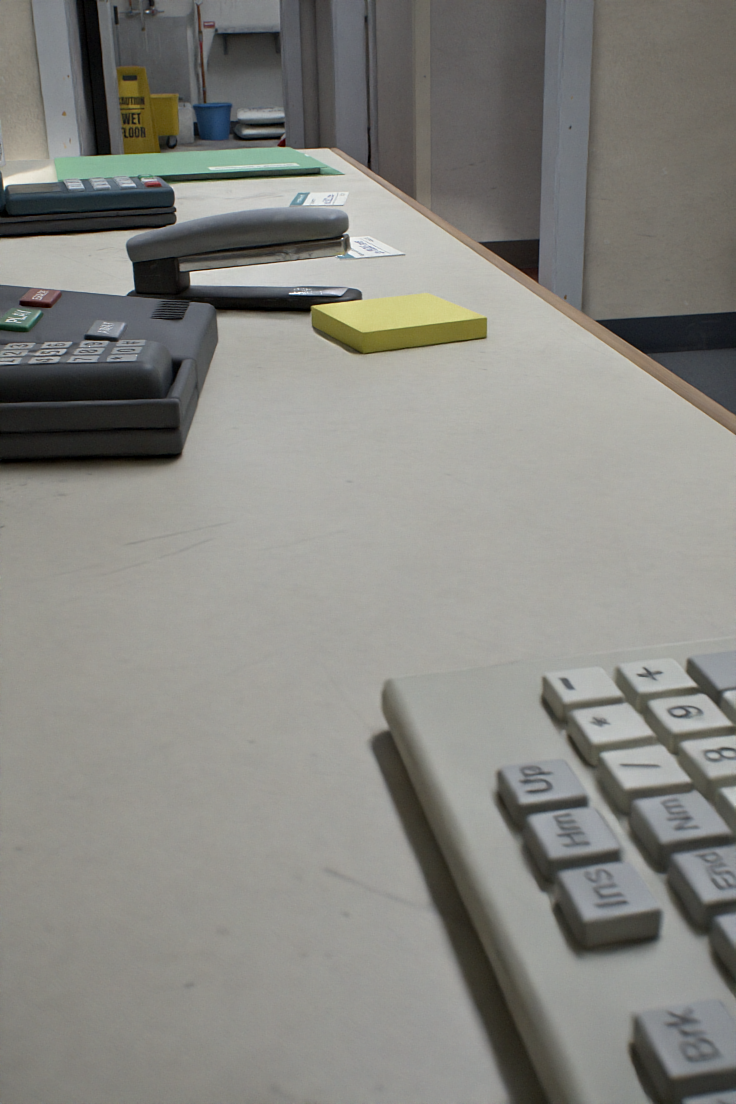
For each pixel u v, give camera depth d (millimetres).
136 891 277
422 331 708
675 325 3607
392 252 976
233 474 523
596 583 418
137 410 530
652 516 471
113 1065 231
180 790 312
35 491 509
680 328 3613
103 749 330
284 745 330
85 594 418
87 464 538
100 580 428
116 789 313
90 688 360
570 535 456
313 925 265
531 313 781
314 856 287
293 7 6802
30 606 410
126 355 550
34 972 254
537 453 539
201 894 275
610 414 587
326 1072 229
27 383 538
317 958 256
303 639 385
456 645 379
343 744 330
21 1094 225
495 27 4493
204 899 274
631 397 612
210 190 1340
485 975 250
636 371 654
